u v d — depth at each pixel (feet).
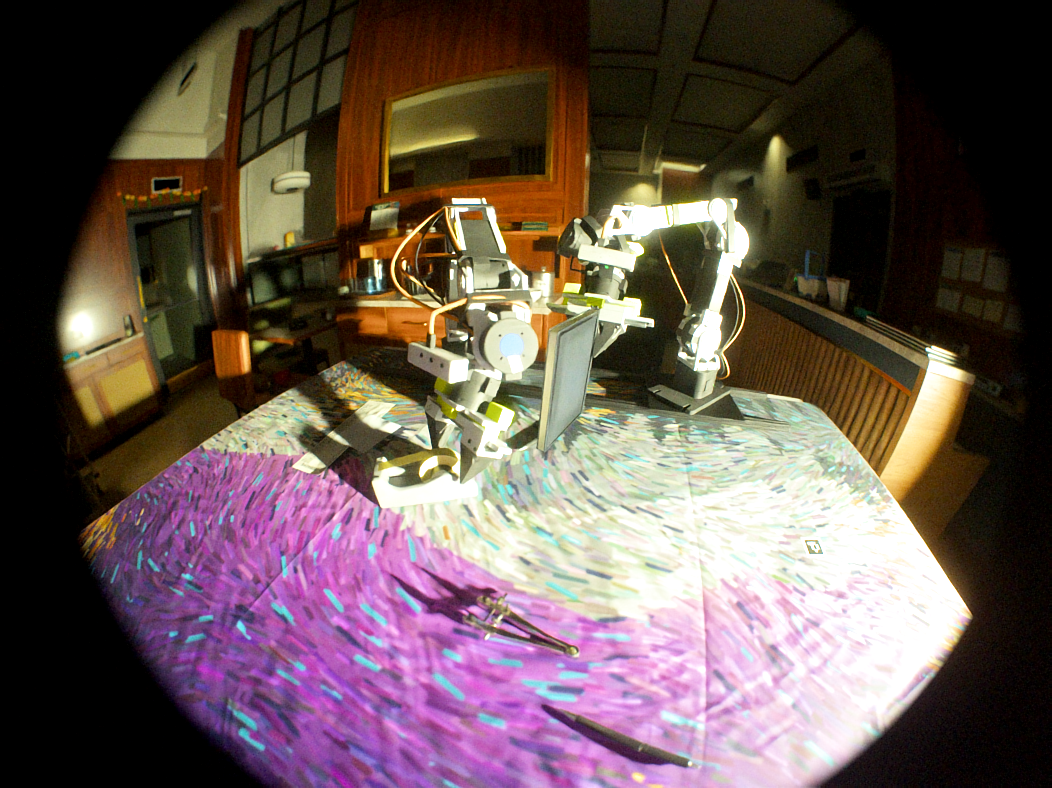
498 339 1.124
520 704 0.635
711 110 13.768
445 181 5.113
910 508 1.695
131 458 3.729
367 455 1.710
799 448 1.817
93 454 3.055
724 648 0.745
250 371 3.869
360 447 1.770
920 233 4.336
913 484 1.612
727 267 1.916
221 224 6.574
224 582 0.743
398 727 0.504
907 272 5.230
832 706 0.395
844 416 2.495
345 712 0.498
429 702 0.605
